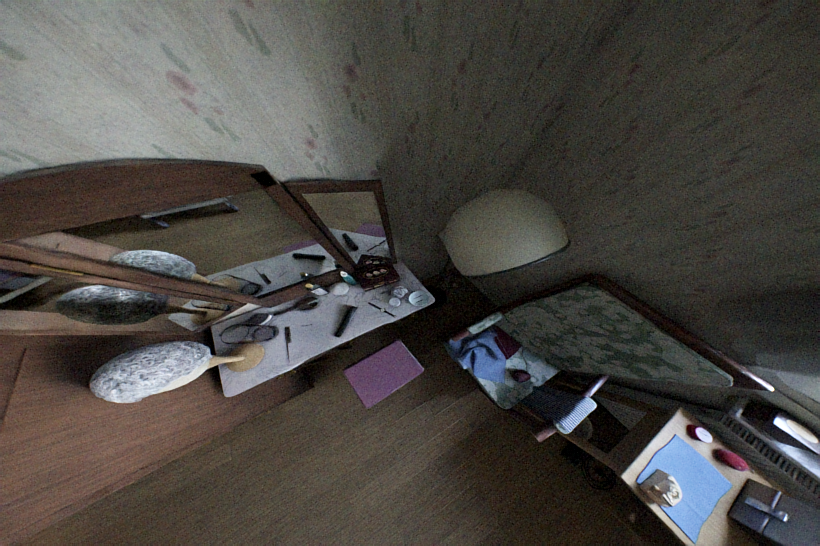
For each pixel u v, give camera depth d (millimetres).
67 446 377
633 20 385
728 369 520
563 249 383
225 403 678
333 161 406
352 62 285
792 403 527
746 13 306
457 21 297
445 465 1069
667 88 400
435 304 1588
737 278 478
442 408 1217
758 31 306
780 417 531
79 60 195
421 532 933
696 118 394
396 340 1027
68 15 175
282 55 250
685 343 564
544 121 588
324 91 300
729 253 464
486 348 1019
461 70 360
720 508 546
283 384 978
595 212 639
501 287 1408
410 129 419
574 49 423
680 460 600
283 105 294
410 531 933
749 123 354
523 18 331
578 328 791
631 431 715
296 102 297
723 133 380
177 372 443
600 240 678
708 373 537
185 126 268
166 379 423
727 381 516
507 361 1012
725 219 439
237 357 656
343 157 408
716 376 527
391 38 281
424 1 264
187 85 238
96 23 184
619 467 599
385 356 975
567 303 775
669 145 440
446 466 1067
